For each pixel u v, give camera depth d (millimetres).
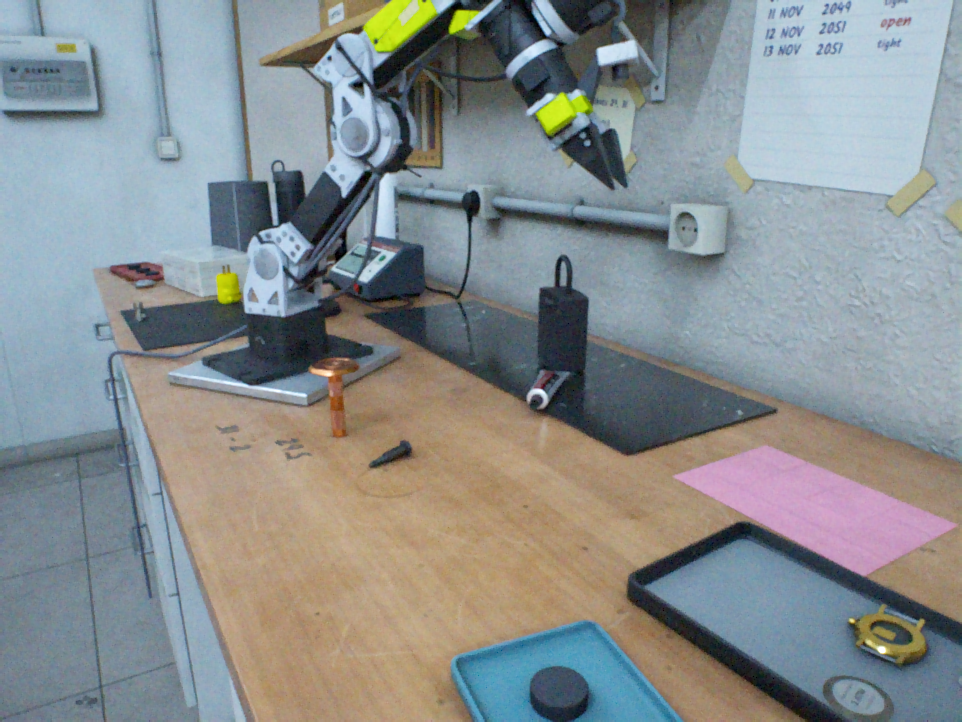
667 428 709
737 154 807
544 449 671
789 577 462
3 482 2503
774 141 761
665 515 550
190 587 1307
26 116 2389
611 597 451
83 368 2685
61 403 2676
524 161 1173
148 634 1719
